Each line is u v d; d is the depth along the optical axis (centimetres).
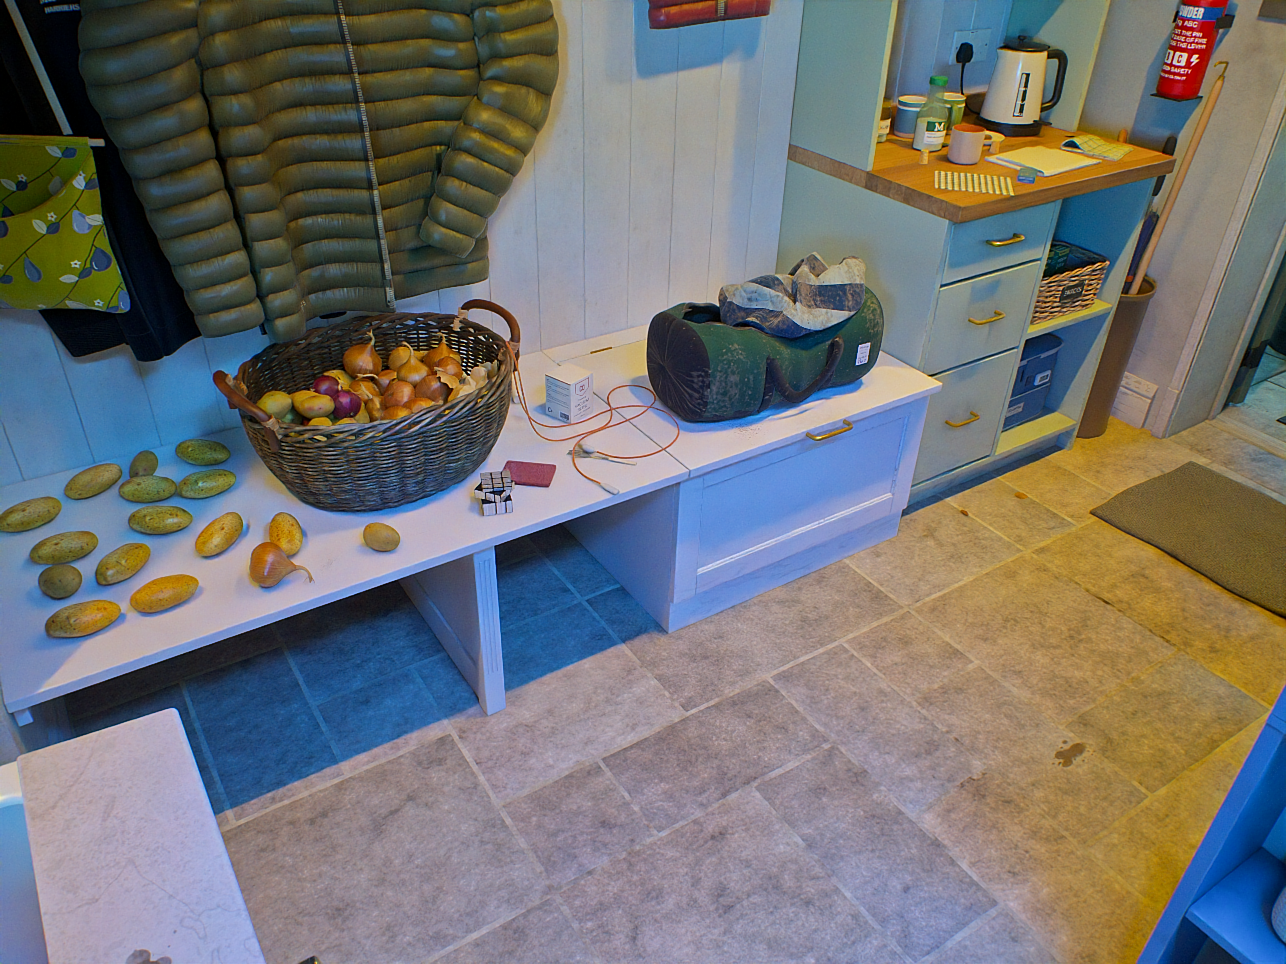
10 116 159.8
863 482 246.5
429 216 201.1
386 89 186.9
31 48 154.0
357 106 180.6
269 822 187.4
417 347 215.1
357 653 225.8
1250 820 124.8
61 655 154.9
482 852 182.9
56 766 82.8
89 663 153.6
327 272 197.1
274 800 191.6
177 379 201.7
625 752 203.4
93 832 77.6
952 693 219.3
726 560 230.5
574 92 219.1
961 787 197.8
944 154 253.8
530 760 201.1
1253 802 120.4
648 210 245.3
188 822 78.5
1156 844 187.5
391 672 221.0
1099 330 285.6
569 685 218.8
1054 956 168.4
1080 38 265.5
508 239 227.8
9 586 168.4
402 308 221.6
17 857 86.7
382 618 235.8
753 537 232.8
